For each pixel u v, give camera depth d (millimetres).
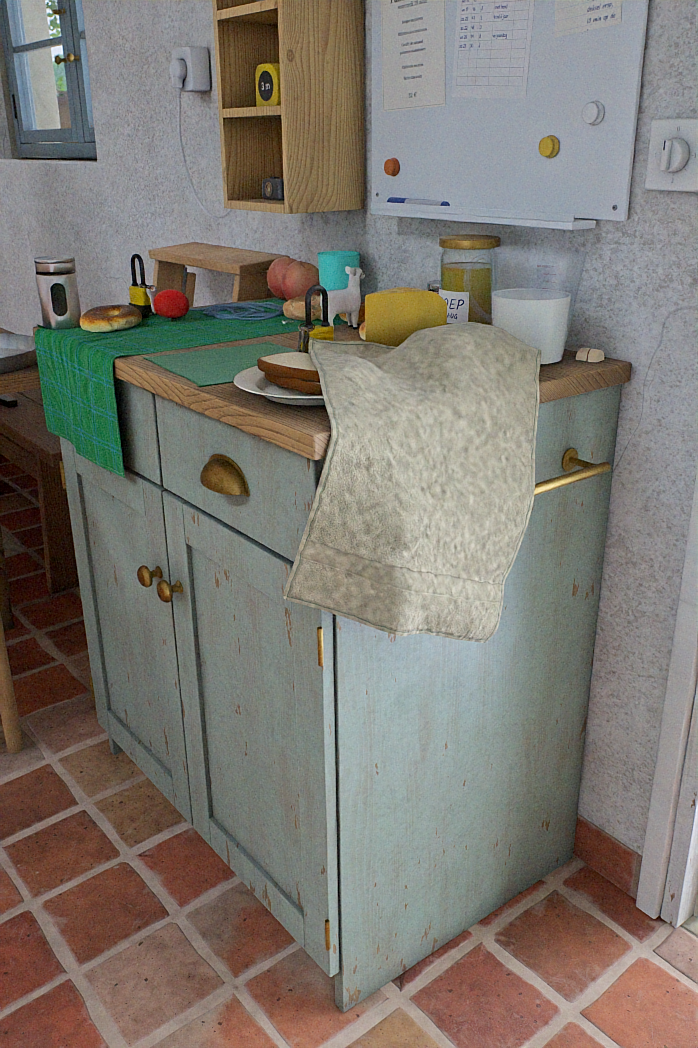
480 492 1074
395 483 1003
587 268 1280
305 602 1034
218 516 1202
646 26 1128
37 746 1899
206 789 1464
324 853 1192
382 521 1002
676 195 1150
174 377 1195
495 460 1092
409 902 1325
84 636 2320
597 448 1278
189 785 1524
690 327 1181
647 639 1356
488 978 1360
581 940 1423
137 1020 1302
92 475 1527
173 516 1311
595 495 1309
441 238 1309
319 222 1736
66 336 1441
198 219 2082
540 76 1248
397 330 1217
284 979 1363
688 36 1090
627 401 1282
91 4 2240
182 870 1569
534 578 1278
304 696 1132
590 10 1165
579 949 1408
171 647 1435
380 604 1033
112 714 1757
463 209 1361
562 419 1212
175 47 1985
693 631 1266
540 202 1299
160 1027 1292
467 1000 1326
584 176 1231
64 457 1614
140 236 2325
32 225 2888
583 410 1234
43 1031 1287
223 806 1444
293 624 1111
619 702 1429
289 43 1434
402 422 1013
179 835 1649
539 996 1331
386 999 1330
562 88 1225
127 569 1526
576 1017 1301
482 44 1312
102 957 1405
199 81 1887
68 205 2638
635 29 1124
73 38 2834
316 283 1653
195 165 2036
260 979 1363
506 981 1355
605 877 1541
